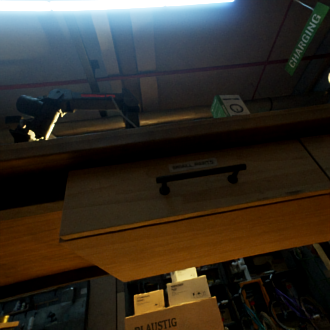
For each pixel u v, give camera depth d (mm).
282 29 3358
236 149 388
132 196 328
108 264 469
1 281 850
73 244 321
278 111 390
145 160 372
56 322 4684
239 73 3856
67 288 5495
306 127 392
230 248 582
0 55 2943
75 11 2683
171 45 3223
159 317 1906
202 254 578
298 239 664
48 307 5262
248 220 391
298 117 380
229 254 660
